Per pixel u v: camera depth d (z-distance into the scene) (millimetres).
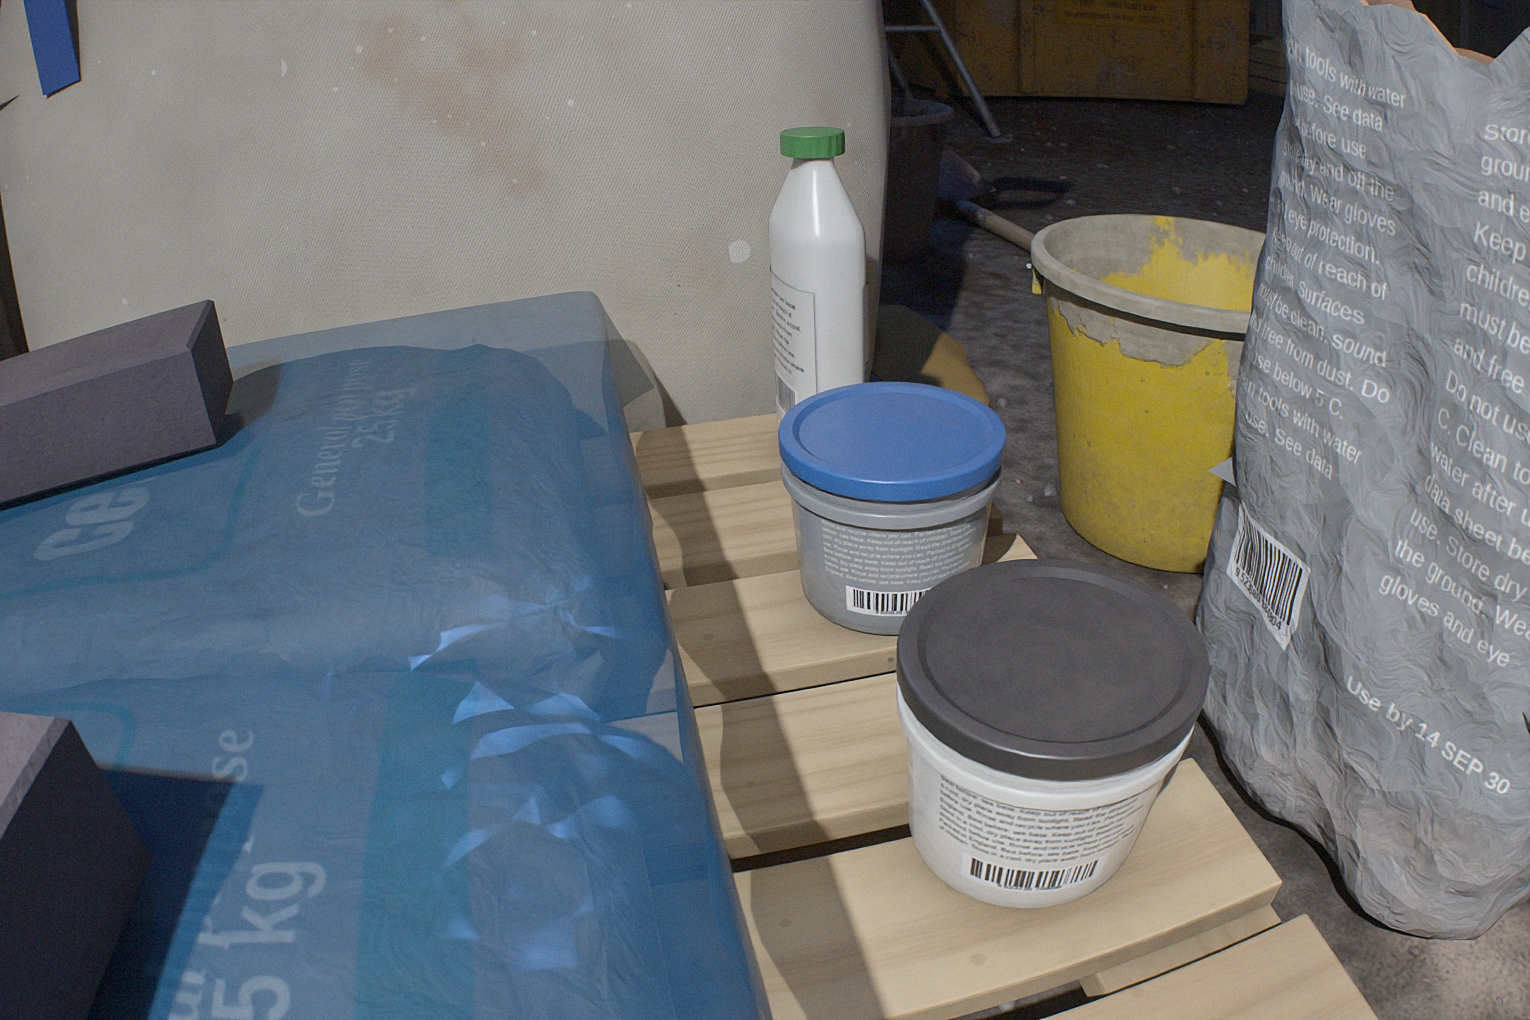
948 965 368
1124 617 397
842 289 660
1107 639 386
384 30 662
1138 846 413
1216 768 627
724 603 609
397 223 735
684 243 798
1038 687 364
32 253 680
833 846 580
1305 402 469
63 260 675
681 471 761
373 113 688
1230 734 581
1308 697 494
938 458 531
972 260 1706
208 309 544
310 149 692
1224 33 3707
